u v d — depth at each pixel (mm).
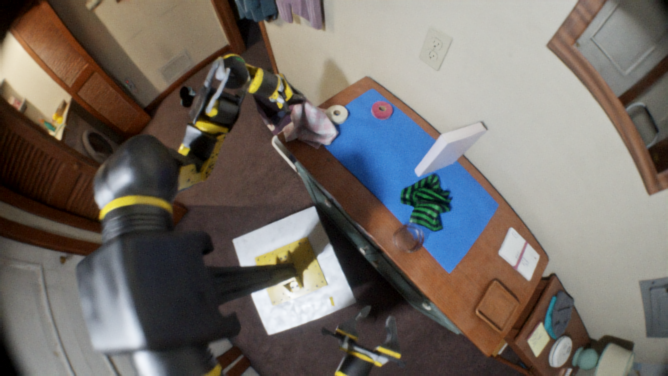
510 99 377
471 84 441
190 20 1316
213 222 1345
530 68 286
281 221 887
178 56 1520
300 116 525
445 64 458
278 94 414
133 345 83
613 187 230
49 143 273
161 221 182
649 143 107
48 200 332
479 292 482
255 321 1154
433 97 577
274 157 1500
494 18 270
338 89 970
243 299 1195
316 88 1136
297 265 823
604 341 319
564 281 496
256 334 1126
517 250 506
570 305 450
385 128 622
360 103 651
